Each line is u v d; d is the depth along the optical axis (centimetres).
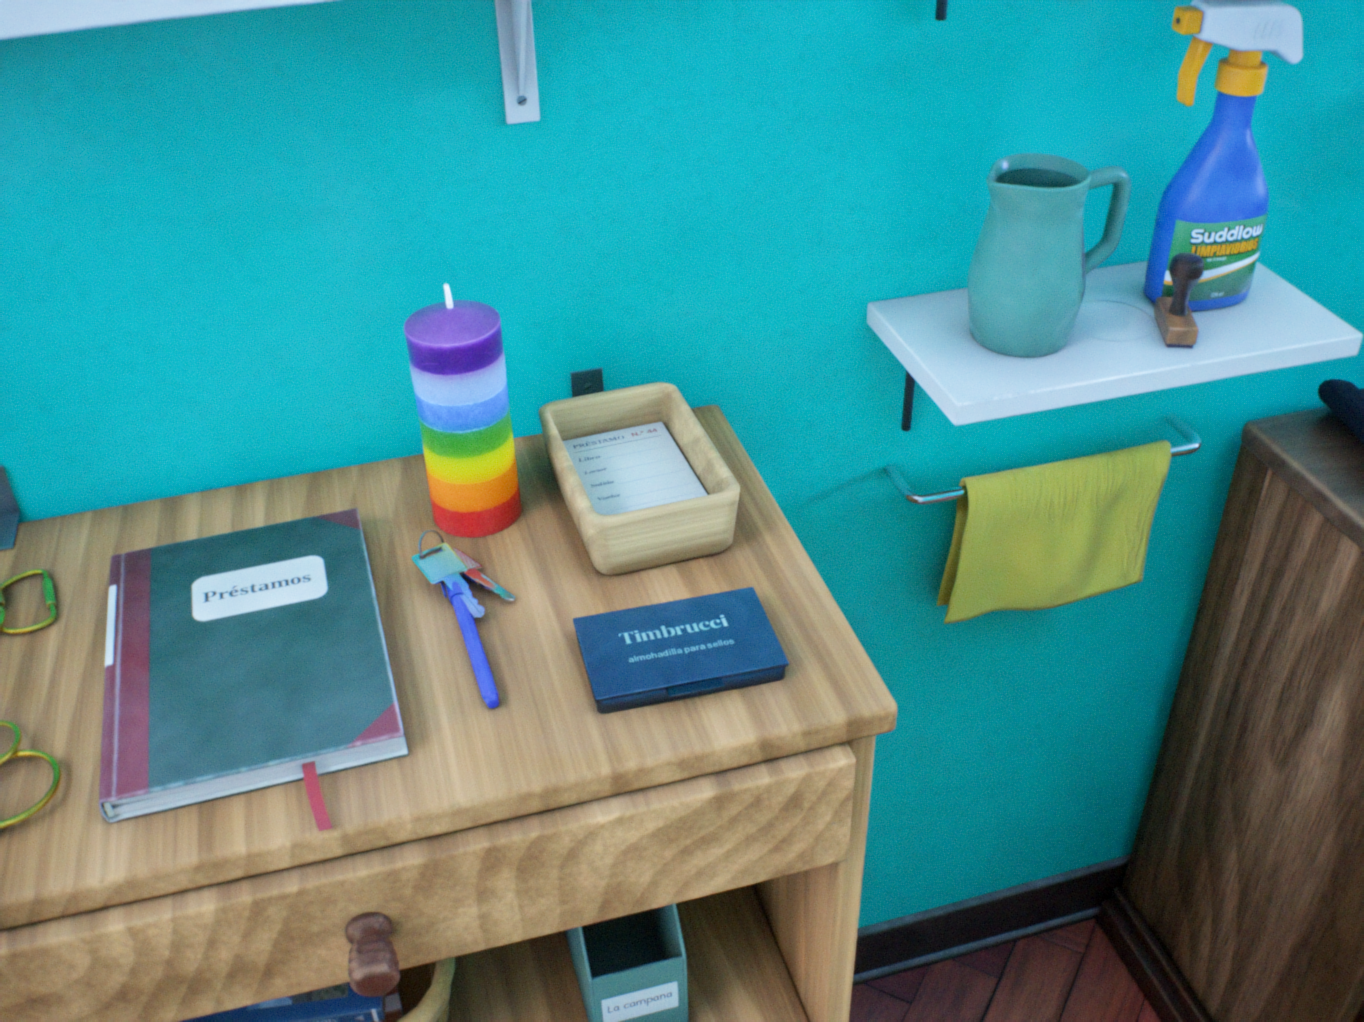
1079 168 90.7
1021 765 140.3
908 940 151.0
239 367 90.8
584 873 74.1
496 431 85.1
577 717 74.8
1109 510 113.4
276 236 86.5
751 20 87.2
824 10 88.2
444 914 72.8
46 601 83.2
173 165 82.1
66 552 88.1
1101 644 132.9
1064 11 93.1
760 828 76.2
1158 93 99.0
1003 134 97.3
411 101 84.0
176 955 68.8
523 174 88.9
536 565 86.1
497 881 72.5
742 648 77.0
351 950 69.8
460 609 81.1
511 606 82.8
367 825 68.9
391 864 69.6
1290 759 120.2
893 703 75.3
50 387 87.8
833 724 74.4
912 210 98.8
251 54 79.7
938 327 98.5
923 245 100.8
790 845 77.8
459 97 84.8
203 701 73.7
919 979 152.2
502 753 72.7
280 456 95.5
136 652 77.1
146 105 79.6
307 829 68.5
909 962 153.2
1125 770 146.2
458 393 82.2
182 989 70.4
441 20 81.7
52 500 92.4
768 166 93.5
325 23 79.9
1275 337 96.5
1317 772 116.7
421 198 87.8
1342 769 113.3
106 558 87.5
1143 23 95.3
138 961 68.3
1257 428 116.3
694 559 86.3
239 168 83.3
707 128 90.7
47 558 87.6
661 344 99.2
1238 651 125.3
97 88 78.2
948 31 91.5
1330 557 110.3
